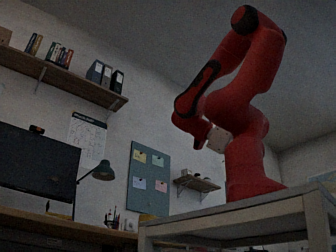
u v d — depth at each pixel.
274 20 1.729
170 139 2.291
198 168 2.419
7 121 1.446
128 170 1.905
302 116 2.874
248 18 0.635
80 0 1.748
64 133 1.667
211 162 2.581
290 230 0.627
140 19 1.911
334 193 2.867
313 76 2.216
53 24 1.860
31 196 1.422
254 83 0.642
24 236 0.969
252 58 0.640
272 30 0.607
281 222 0.535
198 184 2.154
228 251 1.682
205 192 2.341
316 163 3.196
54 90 1.708
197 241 0.765
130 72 2.236
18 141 1.151
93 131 1.812
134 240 0.922
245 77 0.653
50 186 1.191
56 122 1.652
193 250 1.538
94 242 1.110
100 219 1.652
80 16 1.898
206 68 0.835
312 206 0.326
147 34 2.057
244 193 0.573
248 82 0.647
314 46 1.872
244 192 0.573
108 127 1.905
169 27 1.965
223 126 0.698
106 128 1.890
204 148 2.575
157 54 2.272
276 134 3.349
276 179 3.536
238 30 0.681
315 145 3.264
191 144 2.459
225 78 2.476
